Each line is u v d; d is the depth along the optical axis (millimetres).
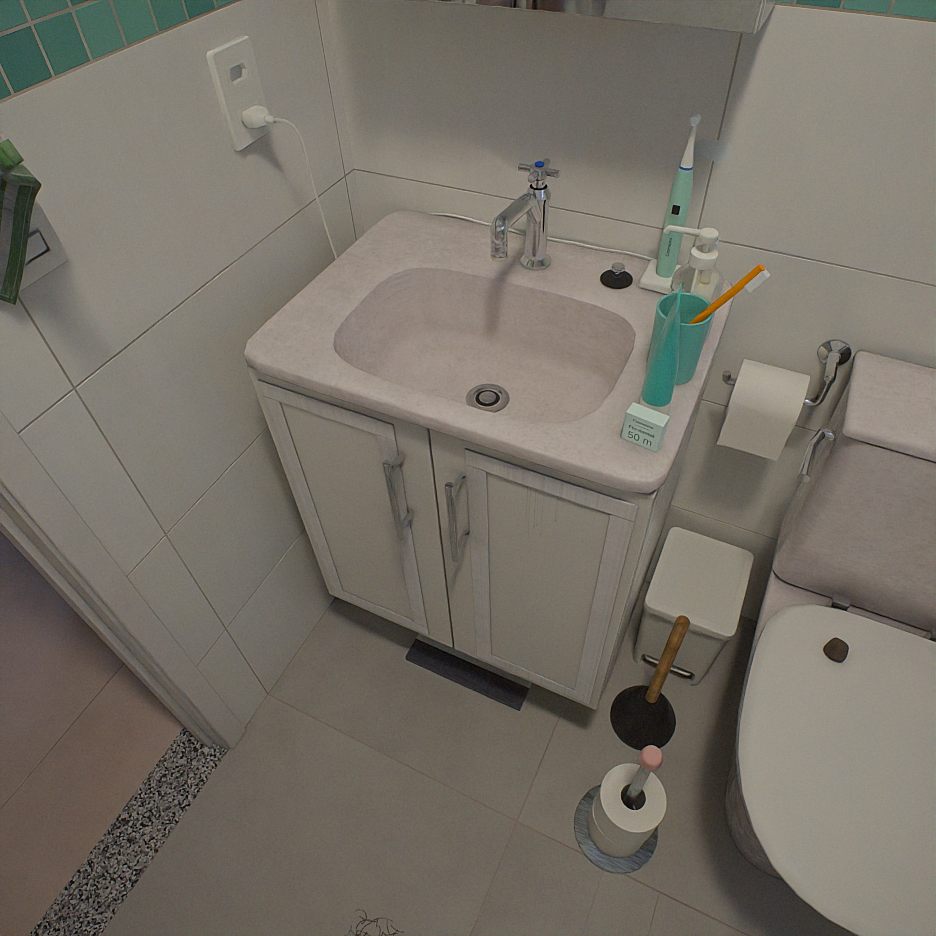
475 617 1164
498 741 1385
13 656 1549
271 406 981
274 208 1017
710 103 849
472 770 1348
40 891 1222
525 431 793
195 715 1249
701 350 812
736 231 948
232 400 1068
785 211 899
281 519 1305
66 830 1293
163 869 1243
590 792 1303
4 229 649
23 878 1237
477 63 945
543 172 920
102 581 921
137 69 742
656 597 1288
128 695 1477
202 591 1148
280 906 1198
